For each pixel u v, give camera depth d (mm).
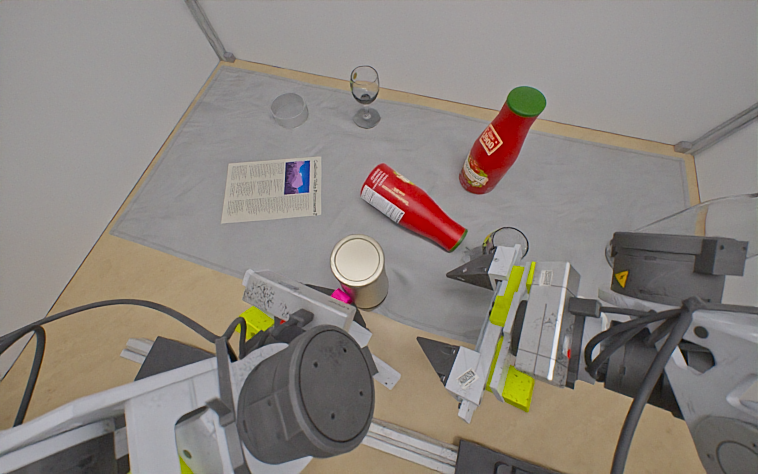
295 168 583
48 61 407
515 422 414
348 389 141
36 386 445
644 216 527
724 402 131
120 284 502
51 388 443
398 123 621
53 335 473
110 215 545
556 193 549
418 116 627
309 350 134
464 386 235
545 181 559
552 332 186
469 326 463
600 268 493
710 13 385
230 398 115
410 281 485
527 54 501
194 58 634
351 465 399
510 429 411
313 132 616
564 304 192
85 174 487
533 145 591
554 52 486
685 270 175
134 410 109
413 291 482
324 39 588
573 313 193
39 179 430
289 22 575
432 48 540
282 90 664
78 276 509
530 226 525
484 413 419
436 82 607
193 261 514
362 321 311
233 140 613
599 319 221
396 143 597
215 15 609
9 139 389
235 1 566
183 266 512
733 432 125
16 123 392
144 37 522
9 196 404
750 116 474
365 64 616
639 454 397
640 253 191
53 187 449
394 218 485
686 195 541
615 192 547
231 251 520
